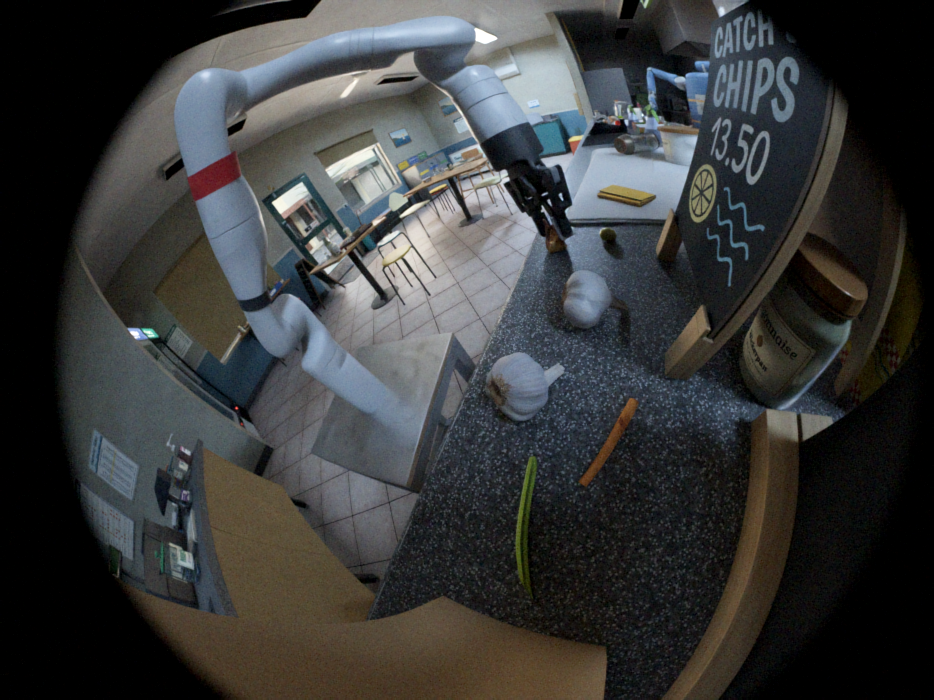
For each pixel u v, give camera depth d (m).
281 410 2.106
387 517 1.053
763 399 0.124
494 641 0.088
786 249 0.058
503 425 0.219
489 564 0.146
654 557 0.108
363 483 1.229
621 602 0.096
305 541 0.729
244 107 0.100
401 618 0.088
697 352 0.143
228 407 1.876
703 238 0.148
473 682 0.051
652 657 0.054
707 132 0.110
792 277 0.078
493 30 1.782
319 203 3.249
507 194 3.421
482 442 0.215
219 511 0.437
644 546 0.117
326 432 0.571
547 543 0.144
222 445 1.283
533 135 0.232
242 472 0.876
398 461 0.443
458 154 5.077
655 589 0.093
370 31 0.090
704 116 0.106
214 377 2.099
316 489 1.306
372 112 3.468
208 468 0.602
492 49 2.687
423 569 0.155
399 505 1.081
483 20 1.384
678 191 0.356
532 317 0.288
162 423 0.746
